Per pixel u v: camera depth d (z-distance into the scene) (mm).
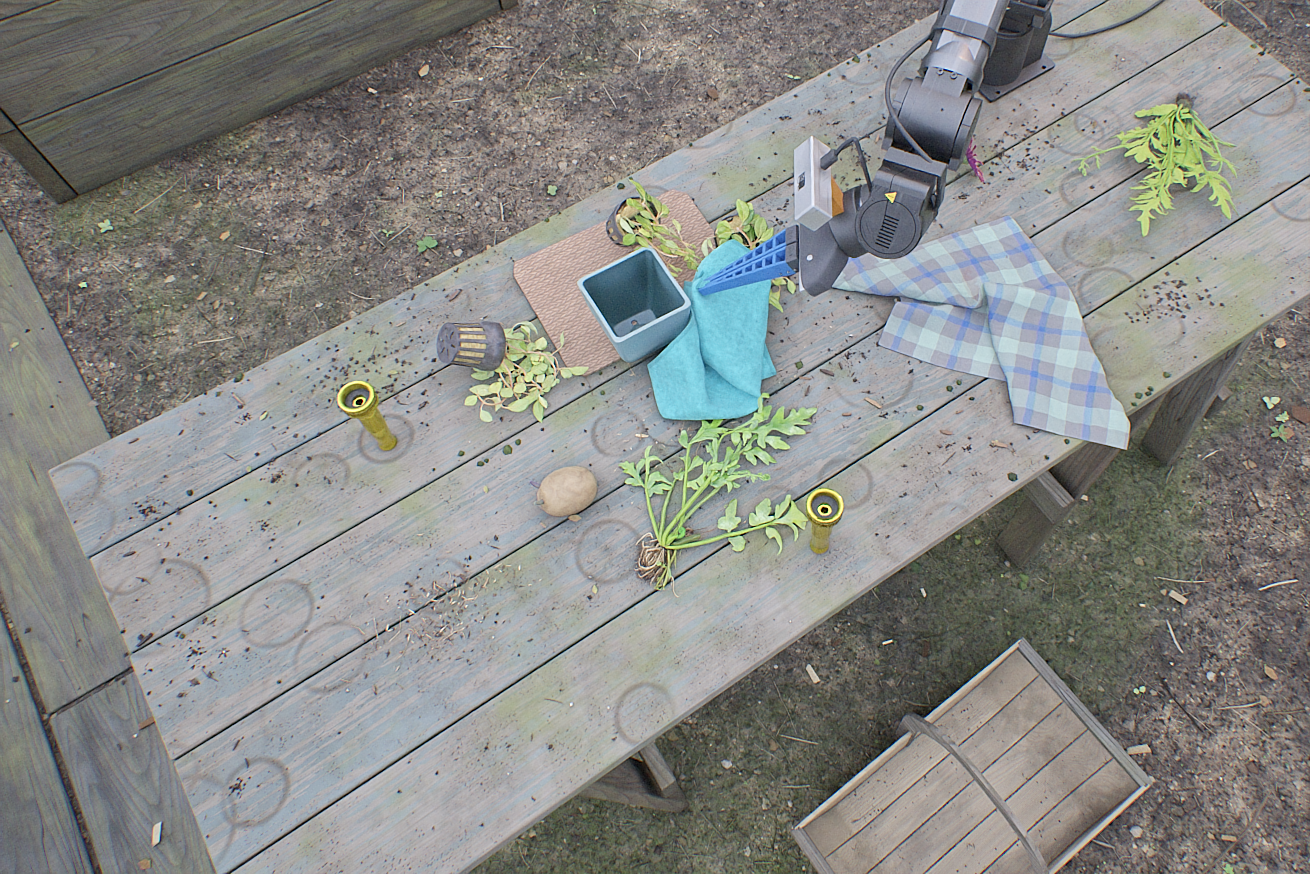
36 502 1989
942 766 1730
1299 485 1973
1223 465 1988
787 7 2546
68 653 1863
